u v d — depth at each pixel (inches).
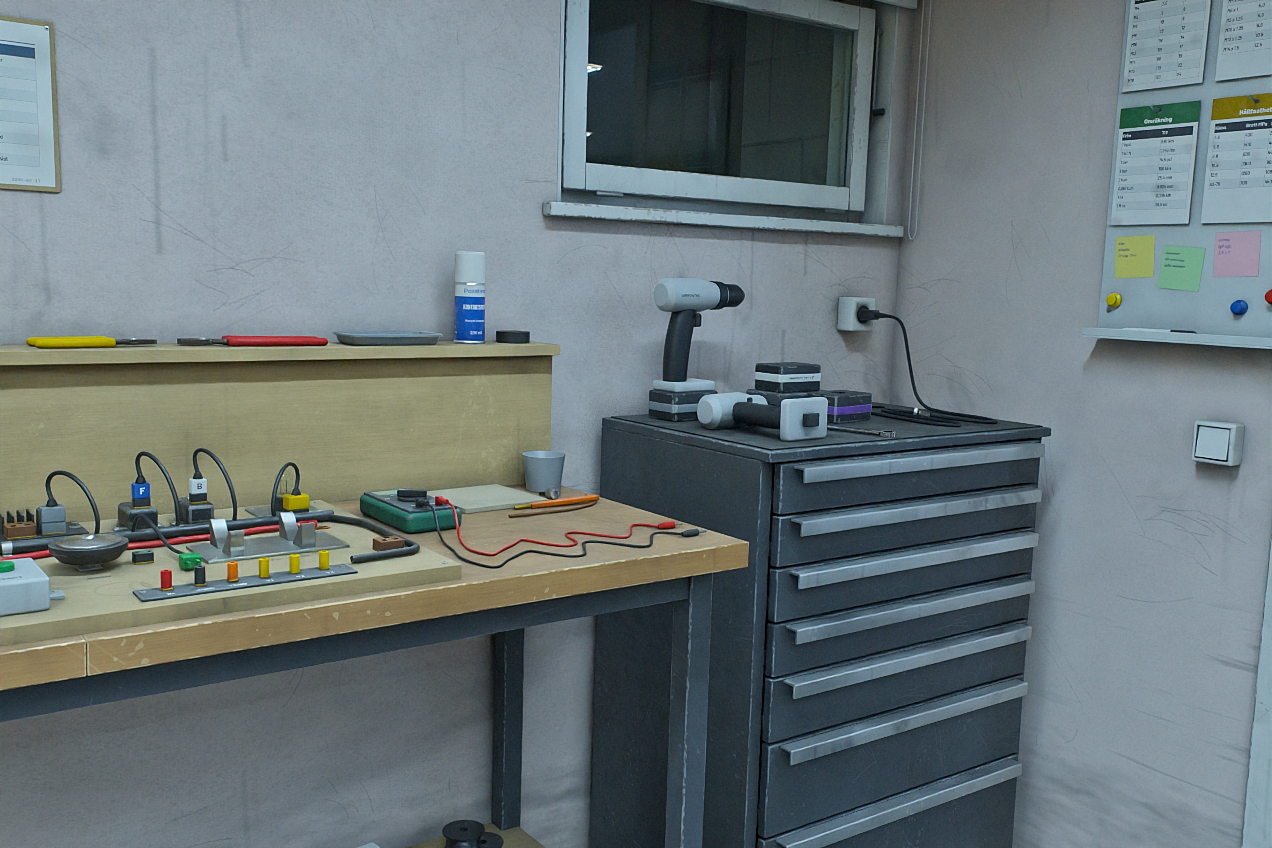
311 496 70.42
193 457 60.44
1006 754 89.50
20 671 43.25
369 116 73.73
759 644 73.66
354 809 79.01
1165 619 85.57
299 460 69.71
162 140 66.79
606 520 68.33
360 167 73.78
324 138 72.22
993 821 89.53
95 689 46.94
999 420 90.31
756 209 97.13
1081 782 91.86
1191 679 84.26
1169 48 82.52
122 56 65.09
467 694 83.11
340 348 69.32
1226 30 79.35
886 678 80.19
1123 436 87.44
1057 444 91.93
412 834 81.88
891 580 79.27
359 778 78.94
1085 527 90.35
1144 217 84.54
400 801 81.00
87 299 65.51
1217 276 80.81
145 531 56.93
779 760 74.96
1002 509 85.55
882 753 80.89
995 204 95.43
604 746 87.51
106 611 45.71
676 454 78.66
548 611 59.33
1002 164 94.71
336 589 50.94
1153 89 83.86
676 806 66.65
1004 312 95.24
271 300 71.50
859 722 79.10
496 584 54.77
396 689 79.75
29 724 66.48
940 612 81.14
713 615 76.37
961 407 99.15
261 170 70.22
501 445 77.74
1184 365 83.44
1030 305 93.25
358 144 73.53
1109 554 88.86
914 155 101.85
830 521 73.59
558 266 83.22
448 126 76.96
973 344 97.83
